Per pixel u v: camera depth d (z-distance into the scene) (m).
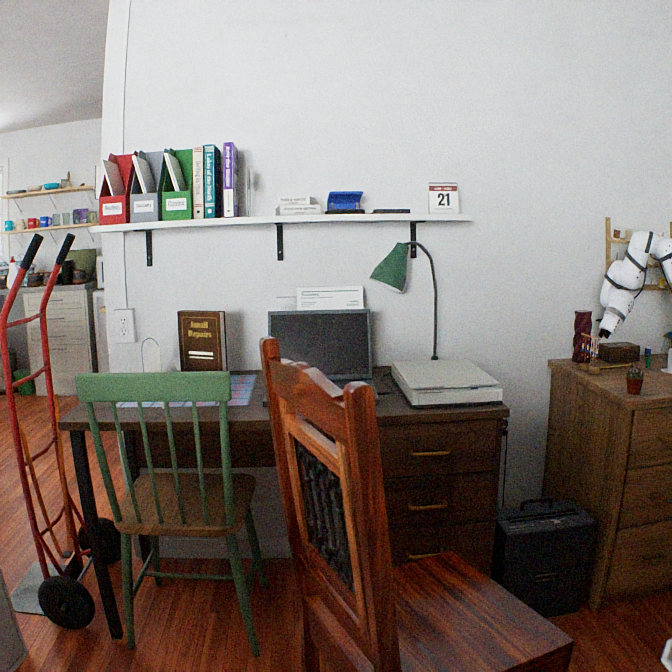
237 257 2.021
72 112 4.390
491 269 2.089
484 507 1.607
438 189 1.966
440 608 1.129
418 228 2.047
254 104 1.937
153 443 2.051
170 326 2.042
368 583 0.787
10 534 2.241
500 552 1.716
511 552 1.657
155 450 2.056
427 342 2.116
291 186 1.994
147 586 1.960
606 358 2.069
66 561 2.078
